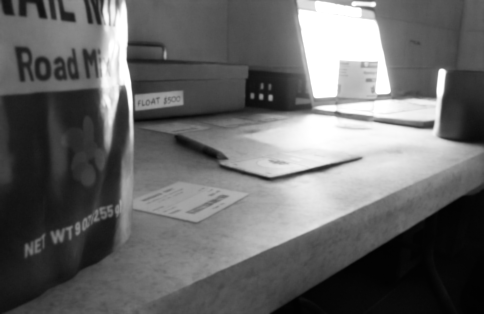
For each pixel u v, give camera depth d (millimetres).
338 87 763
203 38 1273
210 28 1286
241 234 304
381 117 844
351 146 618
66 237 229
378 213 376
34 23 203
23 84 199
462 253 2233
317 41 978
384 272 1855
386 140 673
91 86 236
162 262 260
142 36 1126
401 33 2182
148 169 462
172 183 416
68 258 231
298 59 1613
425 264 1183
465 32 2746
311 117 895
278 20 1498
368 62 734
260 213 346
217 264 260
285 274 286
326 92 976
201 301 234
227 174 453
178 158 514
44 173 215
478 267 957
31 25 202
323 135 696
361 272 1998
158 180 424
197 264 259
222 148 576
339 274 1972
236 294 252
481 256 1021
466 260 2156
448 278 1971
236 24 1359
